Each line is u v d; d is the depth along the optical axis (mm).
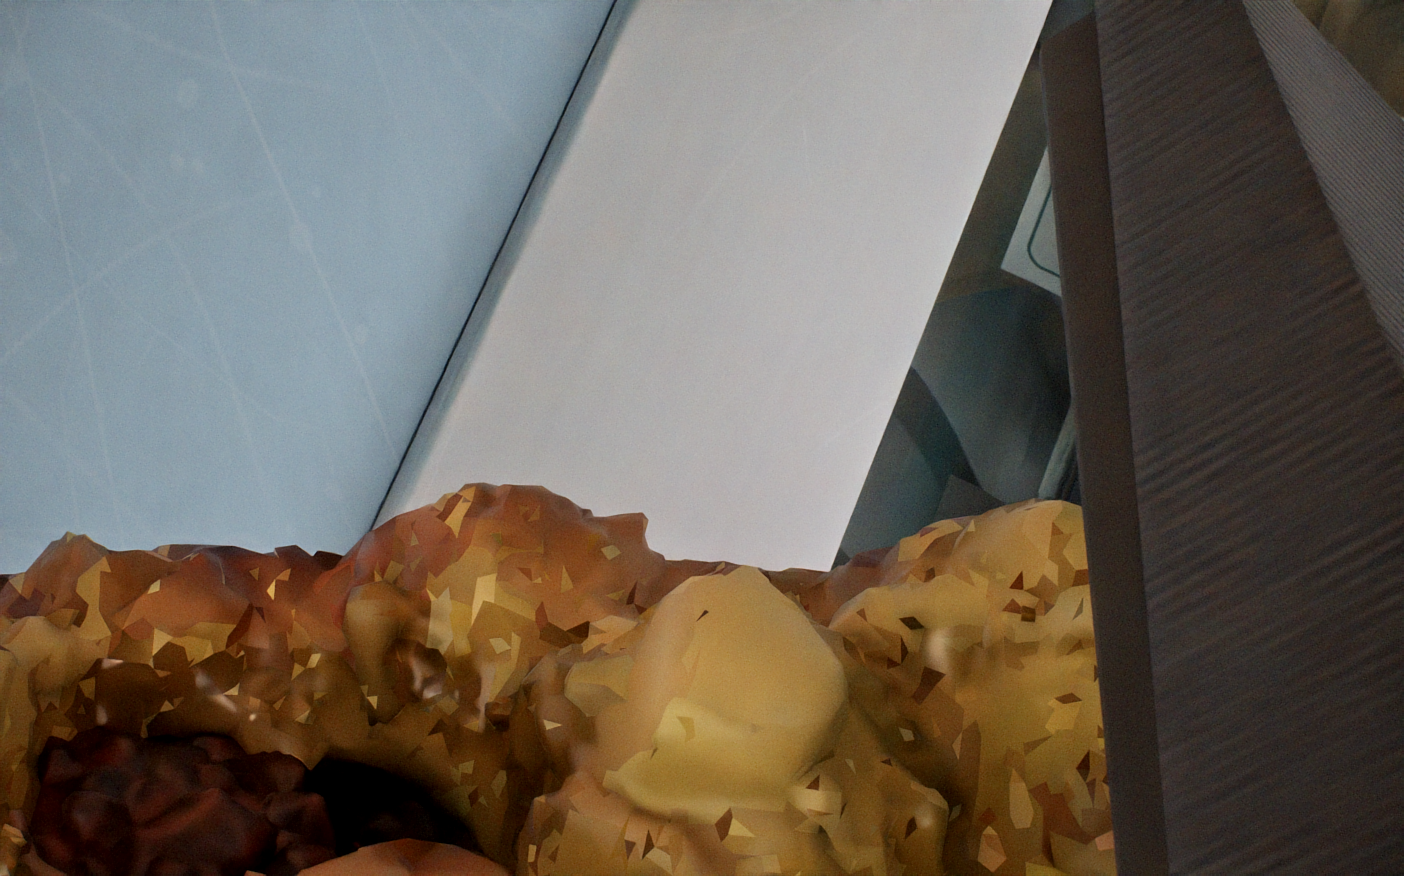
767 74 295
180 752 94
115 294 246
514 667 94
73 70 244
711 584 88
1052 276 502
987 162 317
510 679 94
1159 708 63
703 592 88
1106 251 74
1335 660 61
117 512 245
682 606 87
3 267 239
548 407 273
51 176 242
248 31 256
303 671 96
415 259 267
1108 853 88
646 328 282
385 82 266
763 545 291
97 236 245
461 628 94
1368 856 58
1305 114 72
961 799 90
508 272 271
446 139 270
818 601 96
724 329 289
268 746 96
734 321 290
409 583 95
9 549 238
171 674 95
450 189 270
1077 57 78
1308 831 59
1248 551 64
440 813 100
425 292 268
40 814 92
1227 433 67
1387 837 58
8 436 238
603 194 279
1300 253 68
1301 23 78
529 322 272
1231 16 74
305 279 259
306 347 259
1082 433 71
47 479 241
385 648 94
